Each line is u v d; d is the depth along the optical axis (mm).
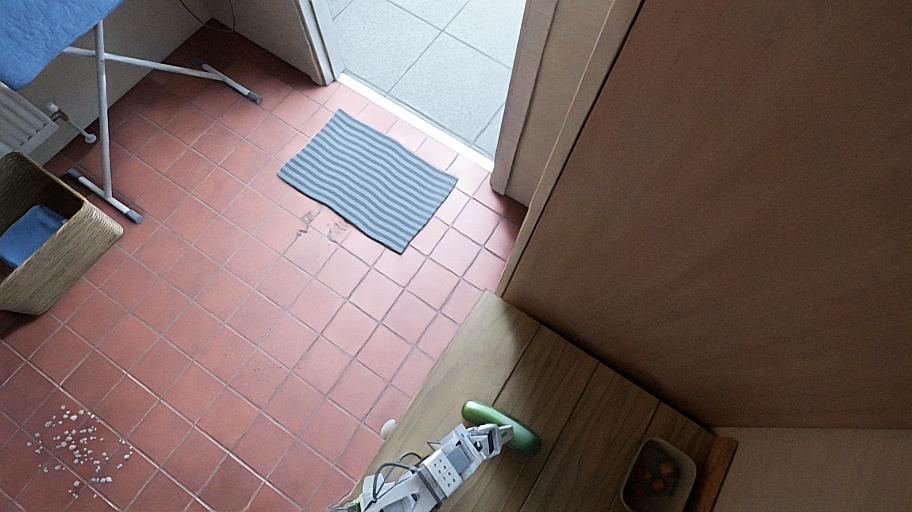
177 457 1577
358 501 734
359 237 1877
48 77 1759
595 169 483
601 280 683
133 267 1790
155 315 1733
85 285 1757
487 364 889
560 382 885
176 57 2128
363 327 1756
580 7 1057
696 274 532
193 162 1953
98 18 1298
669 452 832
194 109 2040
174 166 1942
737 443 829
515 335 911
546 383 883
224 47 2162
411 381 1699
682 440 860
